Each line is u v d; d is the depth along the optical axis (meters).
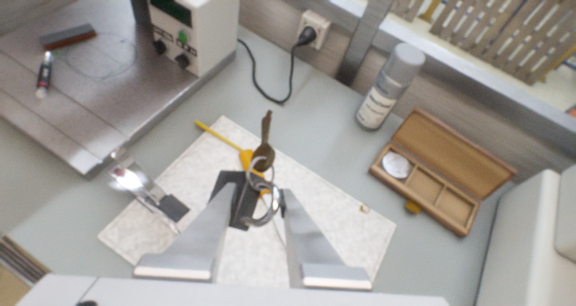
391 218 0.635
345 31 0.775
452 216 0.654
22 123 0.565
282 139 0.687
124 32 0.725
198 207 0.570
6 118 0.566
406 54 0.590
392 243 0.607
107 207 0.545
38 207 0.525
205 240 0.142
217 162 0.625
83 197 0.547
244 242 0.553
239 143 0.657
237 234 0.558
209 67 0.701
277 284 0.527
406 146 0.711
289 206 0.196
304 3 0.767
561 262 0.502
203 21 0.593
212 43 0.659
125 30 0.728
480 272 0.610
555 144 0.695
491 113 0.723
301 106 0.746
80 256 0.499
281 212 0.202
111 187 0.565
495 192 0.719
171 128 0.650
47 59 0.626
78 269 0.489
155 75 0.676
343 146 0.707
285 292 0.107
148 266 0.113
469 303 0.574
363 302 0.107
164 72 0.685
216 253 0.132
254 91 0.744
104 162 0.568
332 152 0.693
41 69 0.611
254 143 0.664
